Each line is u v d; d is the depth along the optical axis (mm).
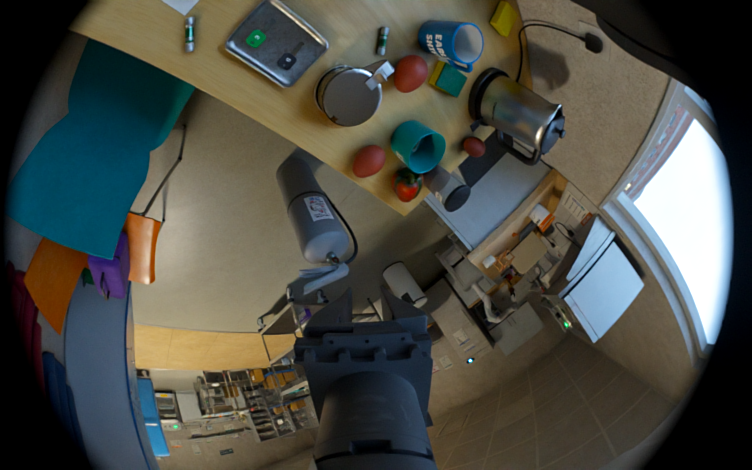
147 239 554
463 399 3498
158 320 1426
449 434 2403
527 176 857
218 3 129
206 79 207
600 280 560
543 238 1566
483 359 3588
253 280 1730
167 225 971
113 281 393
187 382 2997
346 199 1577
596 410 715
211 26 152
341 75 258
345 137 405
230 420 3968
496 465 1028
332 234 827
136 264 577
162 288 1235
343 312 152
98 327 506
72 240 150
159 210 883
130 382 535
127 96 252
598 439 423
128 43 86
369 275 2676
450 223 1048
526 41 356
